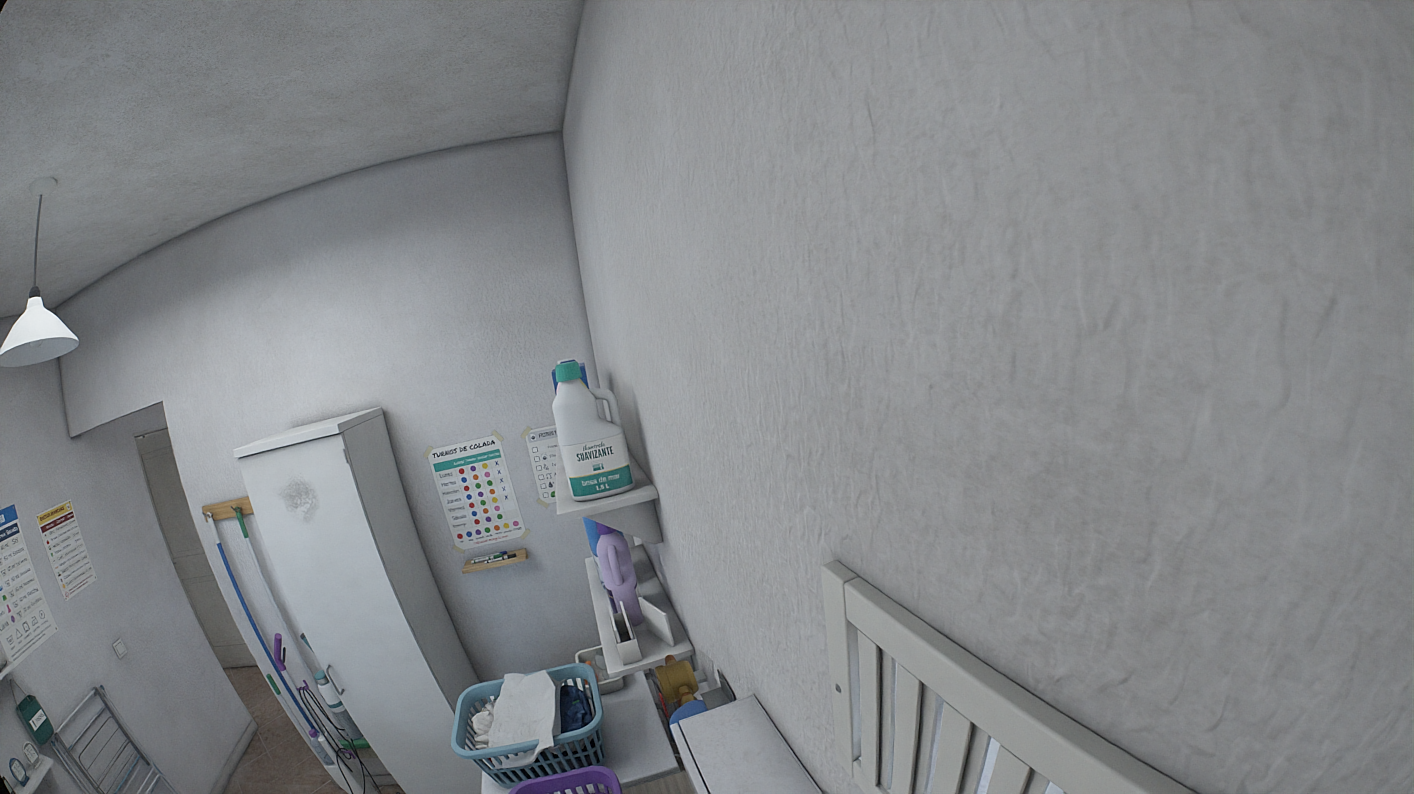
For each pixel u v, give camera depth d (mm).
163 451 1894
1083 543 118
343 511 1140
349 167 1297
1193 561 83
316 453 1097
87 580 697
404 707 1228
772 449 337
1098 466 112
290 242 1287
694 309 444
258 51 464
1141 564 99
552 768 1009
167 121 442
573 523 1814
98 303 834
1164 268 83
